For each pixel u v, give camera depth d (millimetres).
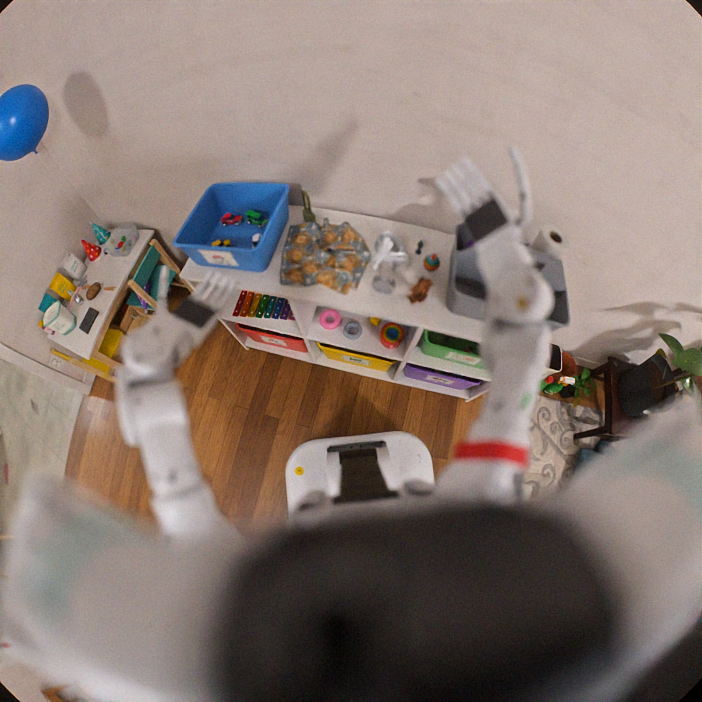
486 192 414
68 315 966
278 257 858
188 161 817
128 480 1233
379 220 907
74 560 50
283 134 690
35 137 329
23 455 1208
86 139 662
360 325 1097
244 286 823
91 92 459
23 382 1425
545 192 628
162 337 386
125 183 934
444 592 51
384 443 1022
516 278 349
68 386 1221
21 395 1384
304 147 726
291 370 1460
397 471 932
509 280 357
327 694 73
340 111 594
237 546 76
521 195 367
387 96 528
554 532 60
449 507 102
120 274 1115
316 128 657
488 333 403
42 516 82
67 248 1046
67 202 937
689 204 360
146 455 318
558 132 453
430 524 88
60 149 679
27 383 1423
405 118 576
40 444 1258
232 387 1430
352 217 913
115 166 831
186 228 773
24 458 1200
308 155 752
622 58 185
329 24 366
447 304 770
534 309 333
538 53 298
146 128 663
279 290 815
